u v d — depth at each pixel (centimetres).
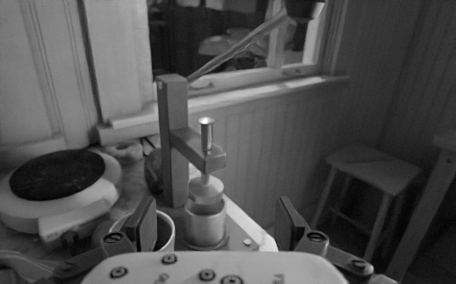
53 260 41.7
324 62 123.9
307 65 119.6
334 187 178.7
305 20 23.8
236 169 114.5
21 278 36.3
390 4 133.6
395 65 162.0
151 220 16.8
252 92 97.1
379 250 161.6
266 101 102.3
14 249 43.1
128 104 74.4
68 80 65.5
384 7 131.5
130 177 61.5
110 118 72.1
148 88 81.4
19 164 62.3
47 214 42.7
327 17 114.9
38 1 56.4
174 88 41.1
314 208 168.8
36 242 44.5
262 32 28.0
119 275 9.8
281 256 11.2
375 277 12.4
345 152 139.5
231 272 10.0
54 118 67.0
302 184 152.2
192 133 42.6
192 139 40.9
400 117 176.9
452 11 142.7
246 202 127.9
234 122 103.2
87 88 68.7
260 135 114.9
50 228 40.5
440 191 105.9
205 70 38.3
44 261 38.2
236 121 103.7
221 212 41.5
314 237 14.0
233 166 112.7
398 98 175.1
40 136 64.7
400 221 161.7
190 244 43.1
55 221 41.8
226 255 11.2
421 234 115.6
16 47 55.5
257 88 101.7
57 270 11.8
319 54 121.4
